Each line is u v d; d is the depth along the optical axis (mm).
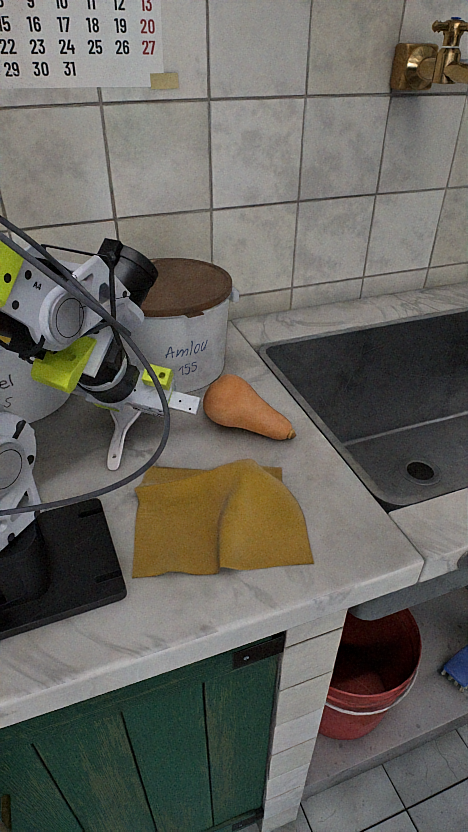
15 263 354
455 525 541
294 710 693
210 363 732
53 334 400
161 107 699
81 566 485
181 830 832
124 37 638
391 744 1076
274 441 651
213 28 667
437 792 1078
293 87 743
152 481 590
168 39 657
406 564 503
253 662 560
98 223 757
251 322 915
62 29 612
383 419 1041
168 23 647
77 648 432
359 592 493
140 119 699
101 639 438
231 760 729
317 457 627
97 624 450
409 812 1045
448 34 681
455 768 1109
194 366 714
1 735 473
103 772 609
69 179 710
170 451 635
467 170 925
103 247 493
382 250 960
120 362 495
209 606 465
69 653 428
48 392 674
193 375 722
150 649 432
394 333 931
